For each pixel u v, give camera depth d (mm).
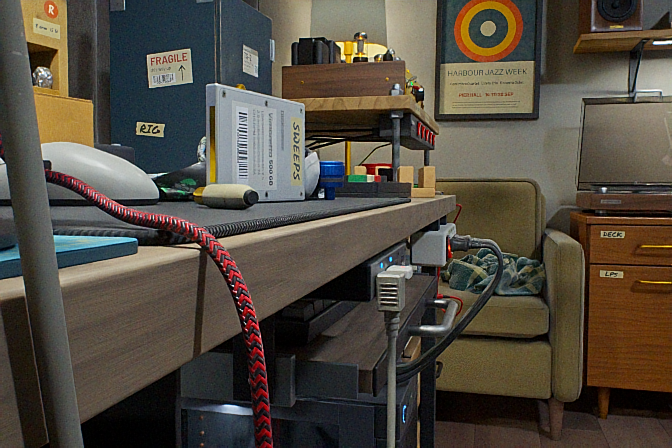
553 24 2361
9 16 76
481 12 2417
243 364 394
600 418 2014
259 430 134
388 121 1194
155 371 124
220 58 904
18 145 79
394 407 338
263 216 228
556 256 1770
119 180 331
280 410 893
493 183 2201
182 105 926
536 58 2364
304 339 442
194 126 922
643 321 1909
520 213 2149
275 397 392
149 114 944
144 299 119
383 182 642
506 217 2160
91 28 1028
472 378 1845
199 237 142
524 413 2060
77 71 1005
